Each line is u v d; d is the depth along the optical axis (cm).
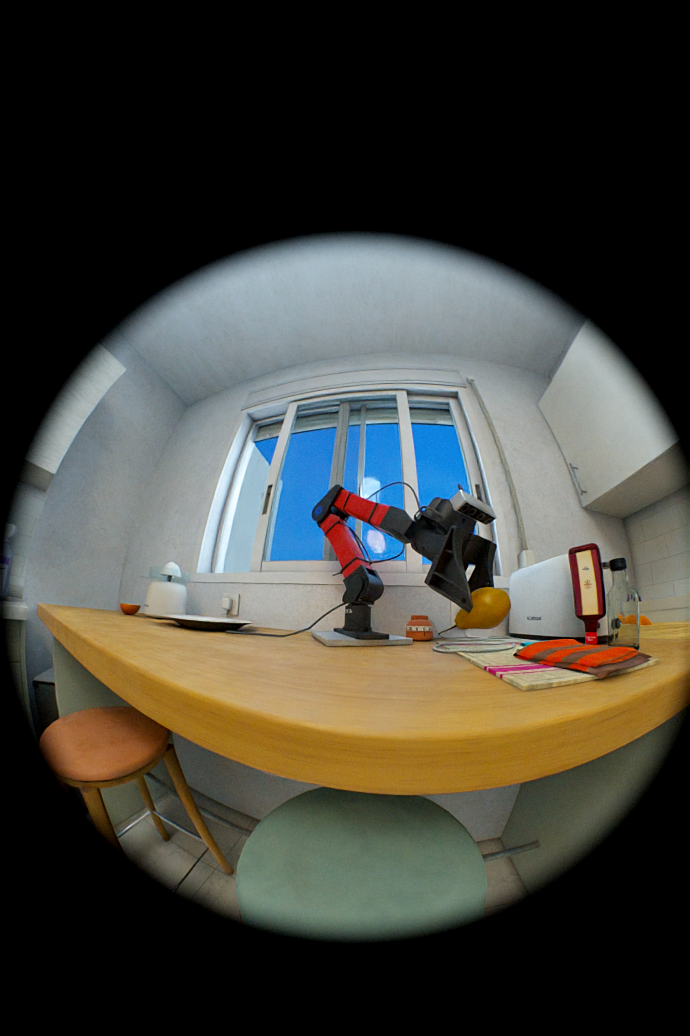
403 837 16.6
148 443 88.0
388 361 84.4
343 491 51.9
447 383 75.0
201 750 63.2
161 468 96.4
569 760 6.1
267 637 40.7
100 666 11.5
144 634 23.0
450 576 28.5
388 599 63.6
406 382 77.8
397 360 83.9
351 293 49.8
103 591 74.3
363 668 20.4
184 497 85.5
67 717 17.4
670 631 16.8
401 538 43.1
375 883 9.9
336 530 52.3
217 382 96.6
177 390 91.6
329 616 65.2
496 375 74.5
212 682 11.9
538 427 66.0
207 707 9.4
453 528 26.3
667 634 17.5
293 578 68.4
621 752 16.8
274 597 68.7
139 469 87.4
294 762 8.3
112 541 78.4
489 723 8.1
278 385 90.5
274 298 48.3
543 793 33.7
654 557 37.5
